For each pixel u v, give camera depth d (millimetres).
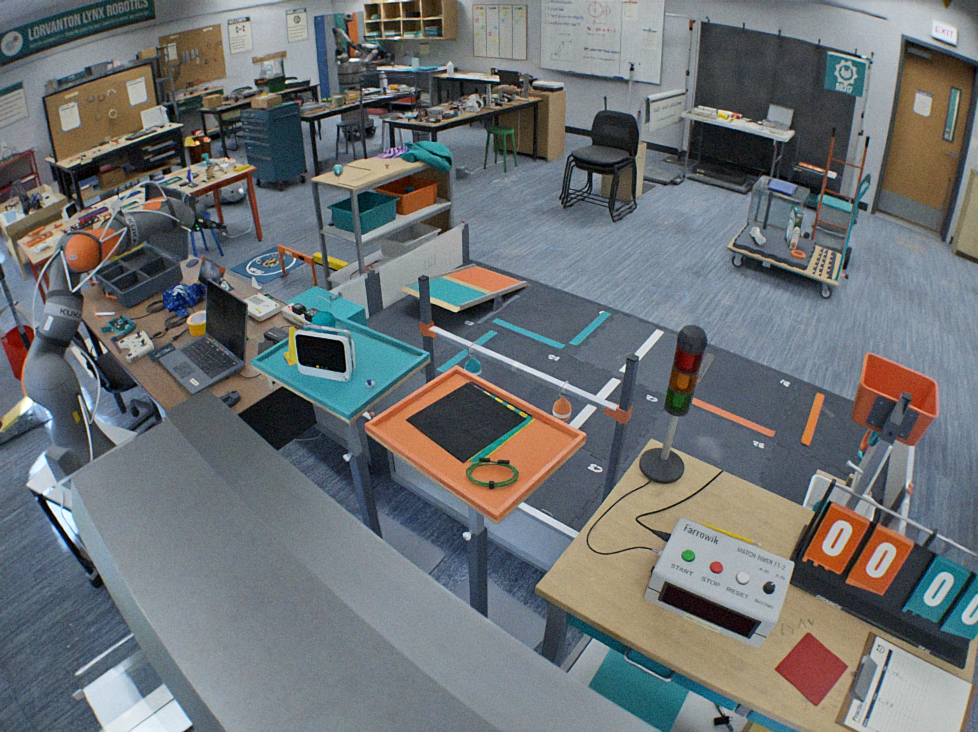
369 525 1971
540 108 6152
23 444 2612
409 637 496
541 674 463
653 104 5437
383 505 2381
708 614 922
